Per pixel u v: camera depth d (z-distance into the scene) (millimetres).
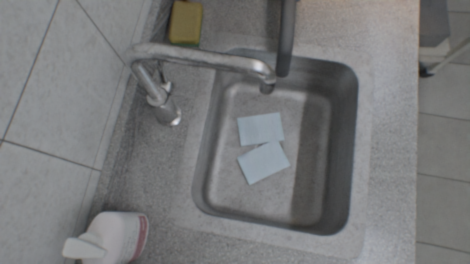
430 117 1571
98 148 514
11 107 316
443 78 1630
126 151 582
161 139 622
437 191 1469
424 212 1443
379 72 658
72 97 418
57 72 378
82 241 359
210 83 653
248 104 833
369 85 648
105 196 525
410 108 635
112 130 555
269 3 708
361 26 690
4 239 342
